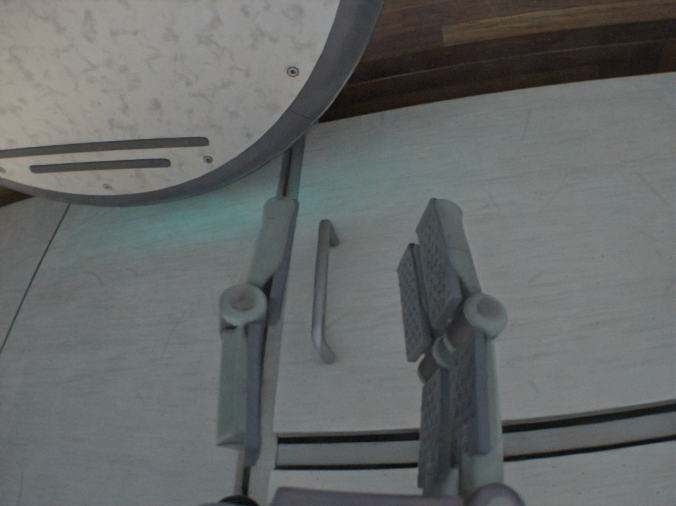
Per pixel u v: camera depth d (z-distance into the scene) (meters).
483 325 0.125
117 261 0.491
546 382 0.288
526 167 0.408
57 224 0.582
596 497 0.235
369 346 0.343
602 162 0.386
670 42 0.474
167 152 0.351
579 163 0.393
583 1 0.449
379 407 0.312
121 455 0.340
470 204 0.400
